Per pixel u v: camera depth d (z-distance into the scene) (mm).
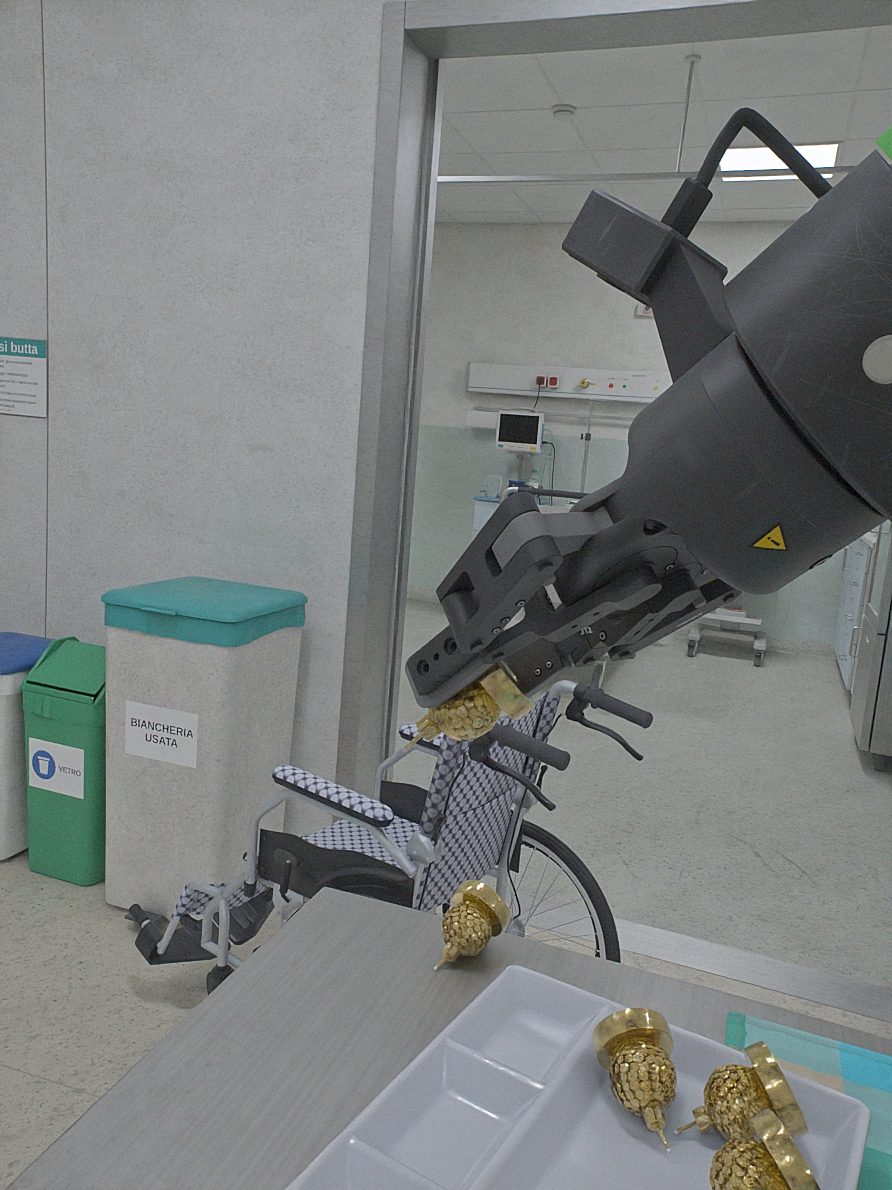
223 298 2520
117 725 2284
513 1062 480
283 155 2414
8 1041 1878
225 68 2437
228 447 2570
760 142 4604
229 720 2192
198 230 2519
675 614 380
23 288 2724
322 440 2475
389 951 586
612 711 1680
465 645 320
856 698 4284
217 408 2567
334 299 2415
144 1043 1892
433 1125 434
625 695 4844
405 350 2512
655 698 4835
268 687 2335
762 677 5523
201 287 2537
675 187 5432
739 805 3434
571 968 585
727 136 333
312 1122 442
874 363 234
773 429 269
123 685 2261
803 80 3865
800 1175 376
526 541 287
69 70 2586
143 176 2553
